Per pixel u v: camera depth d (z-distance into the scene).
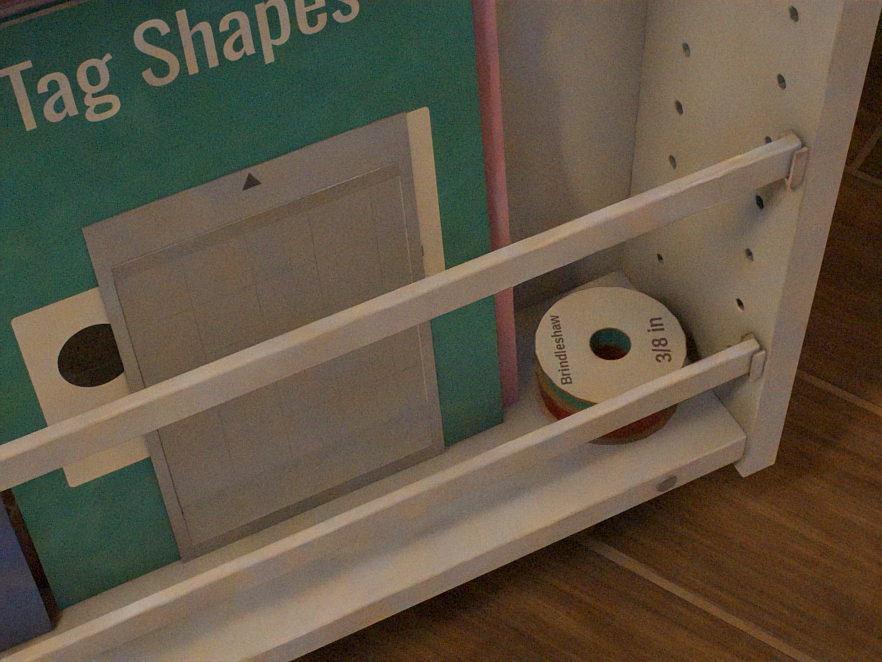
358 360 0.696
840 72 0.590
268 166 0.612
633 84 0.728
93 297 0.614
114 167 0.583
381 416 0.724
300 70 0.593
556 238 0.591
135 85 0.566
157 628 0.652
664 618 0.819
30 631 0.699
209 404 0.567
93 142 0.572
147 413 0.555
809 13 0.585
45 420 0.641
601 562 0.839
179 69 0.570
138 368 0.644
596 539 0.847
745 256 0.698
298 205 0.630
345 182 0.633
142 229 0.604
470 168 0.659
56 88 0.553
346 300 0.672
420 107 0.628
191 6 0.556
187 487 0.697
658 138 0.732
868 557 0.838
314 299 0.663
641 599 0.826
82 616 0.710
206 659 0.697
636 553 0.842
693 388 0.711
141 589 0.718
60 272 0.600
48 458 0.548
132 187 0.591
